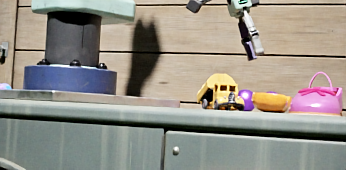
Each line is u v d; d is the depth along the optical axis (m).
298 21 1.521
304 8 1.517
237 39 1.570
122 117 0.943
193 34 1.610
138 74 1.656
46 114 0.989
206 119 0.899
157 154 0.928
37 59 1.763
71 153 0.976
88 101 1.047
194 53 1.609
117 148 0.950
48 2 1.162
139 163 0.936
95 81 1.135
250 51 1.259
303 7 1.518
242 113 0.886
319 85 1.496
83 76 1.123
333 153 0.842
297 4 1.526
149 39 1.651
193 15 1.613
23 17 1.787
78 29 1.157
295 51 1.519
